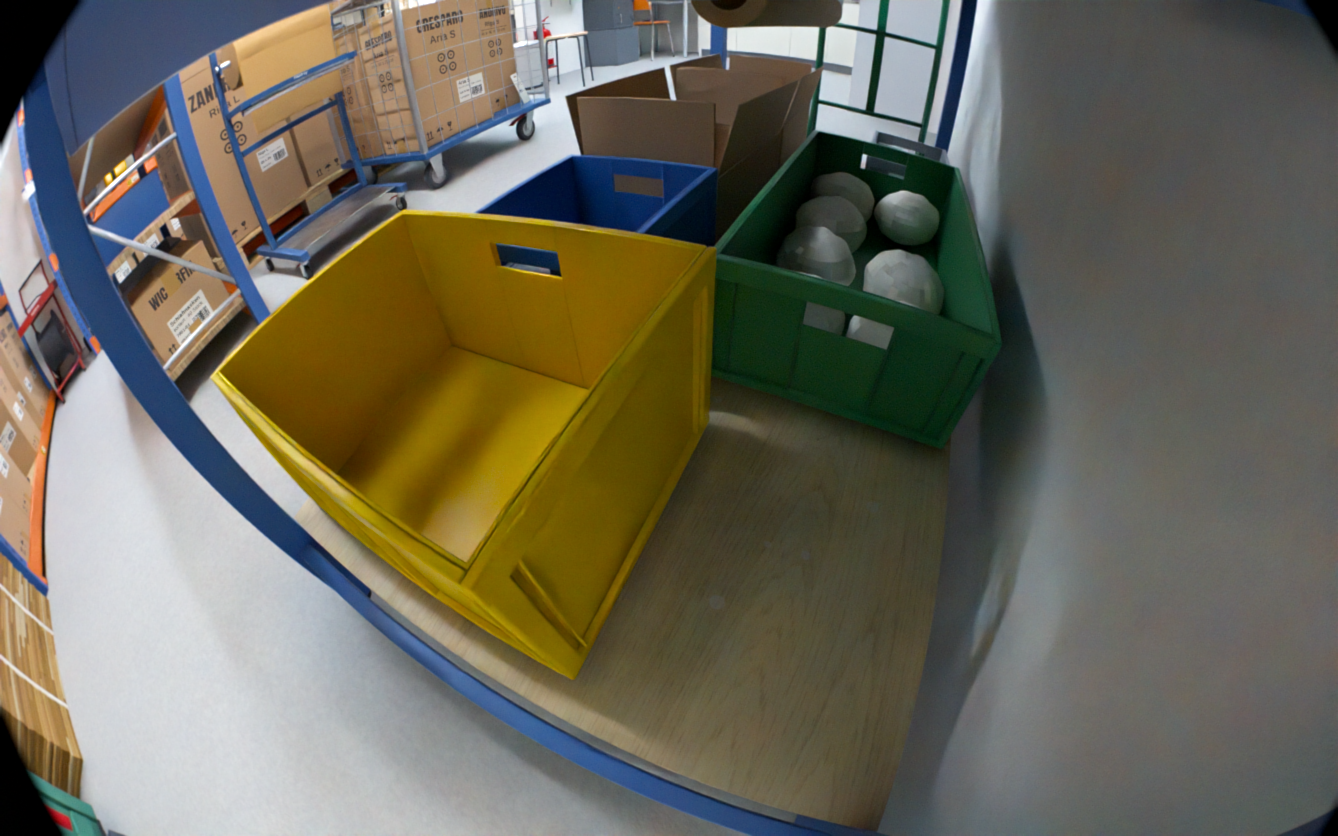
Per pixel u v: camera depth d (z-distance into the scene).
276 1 0.139
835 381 0.501
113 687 0.290
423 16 1.057
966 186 0.952
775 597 0.401
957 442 0.660
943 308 0.628
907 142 1.002
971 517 0.510
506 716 0.342
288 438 0.232
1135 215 0.235
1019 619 0.312
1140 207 0.226
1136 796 0.099
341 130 1.524
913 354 0.433
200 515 0.610
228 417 0.788
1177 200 0.174
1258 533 0.091
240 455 0.716
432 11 1.075
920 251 0.786
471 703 0.485
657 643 0.375
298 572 0.570
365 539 0.380
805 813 0.279
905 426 0.499
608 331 0.462
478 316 0.531
